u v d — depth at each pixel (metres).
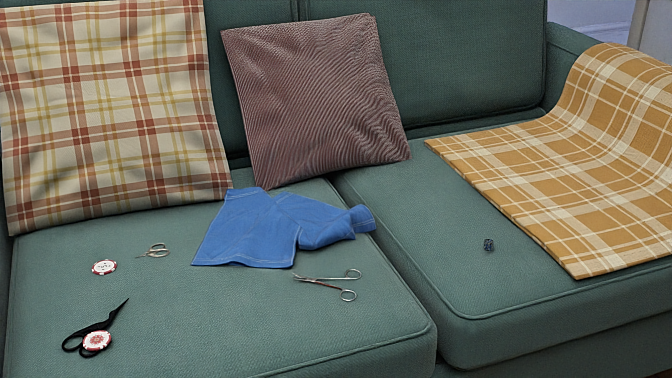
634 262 1.131
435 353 1.040
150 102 1.234
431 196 1.325
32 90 1.188
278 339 0.972
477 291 1.073
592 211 1.253
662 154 1.352
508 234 1.208
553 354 1.175
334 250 1.173
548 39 1.735
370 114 1.412
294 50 1.385
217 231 1.222
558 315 1.086
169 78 1.259
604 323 1.144
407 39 1.527
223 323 0.997
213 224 1.240
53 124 1.190
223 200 1.324
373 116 1.417
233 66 1.362
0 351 1.017
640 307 1.161
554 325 1.095
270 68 1.362
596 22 3.373
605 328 1.156
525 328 1.070
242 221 1.235
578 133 1.529
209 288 1.068
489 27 1.593
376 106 1.425
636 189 1.323
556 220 1.222
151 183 1.245
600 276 1.118
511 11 1.603
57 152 1.189
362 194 1.362
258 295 1.056
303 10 1.455
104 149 1.207
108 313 1.020
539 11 1.641
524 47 1.643
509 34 1.616
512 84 1.657
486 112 1.689
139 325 0.997
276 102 1.353
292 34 1.389
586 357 1.216
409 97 1.567
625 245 1.162
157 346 0.955
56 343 0.964
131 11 1.256
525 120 1.688
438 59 1.569
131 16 1.253
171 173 1.253
